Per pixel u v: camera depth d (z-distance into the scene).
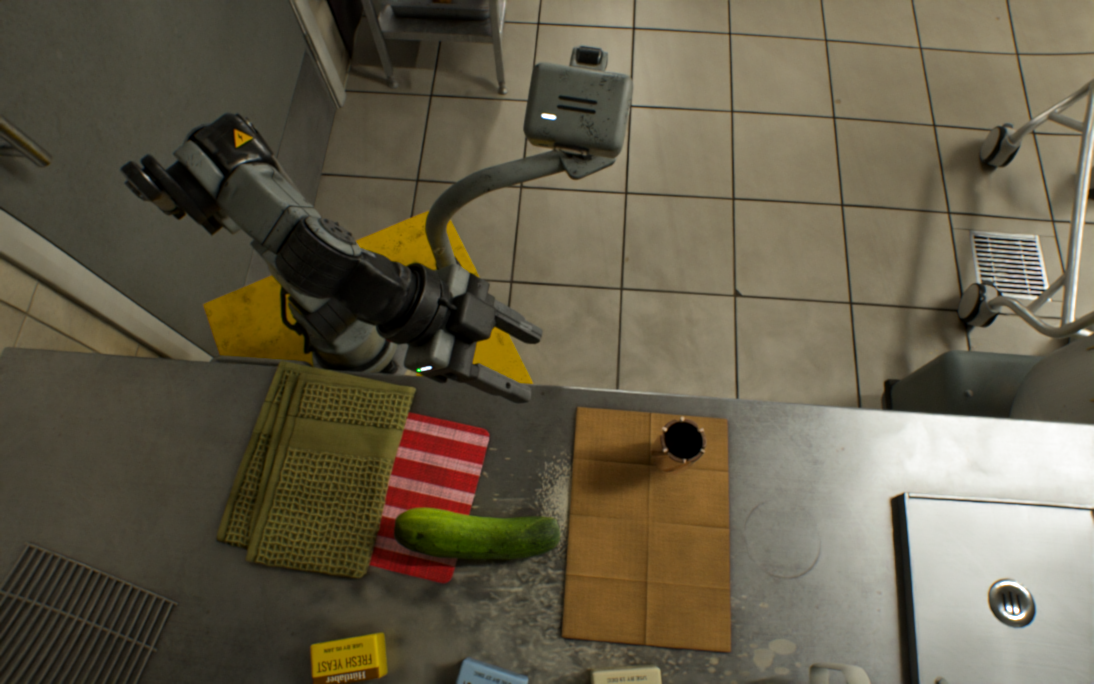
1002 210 1.864
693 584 0.689
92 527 0.721
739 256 1.825
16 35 0.866
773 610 0.684
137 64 1.090
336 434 0.738
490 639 0.678
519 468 0.736
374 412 0.746
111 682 0.667
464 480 0.731
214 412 0.764
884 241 1.834
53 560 0.709
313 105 1.828
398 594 0.694
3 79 0.849
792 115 1.984
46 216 0.924
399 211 1.889
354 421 0.743
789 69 2.041
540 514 0.719
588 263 1.824
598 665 0.669
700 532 0.707
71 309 0.984
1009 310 1.759
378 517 0.709
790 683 0.660
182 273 1.275
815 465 0.733
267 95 1.562
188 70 1.237
